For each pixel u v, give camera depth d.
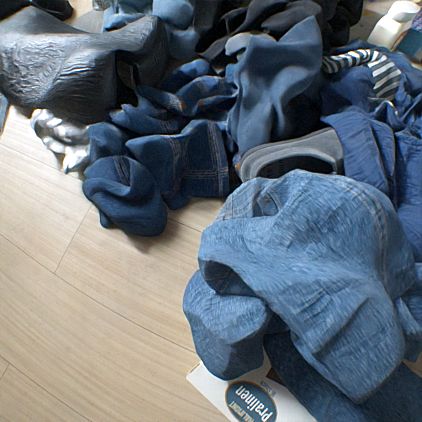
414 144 0.325
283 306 0.171
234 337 0.219
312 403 0.278
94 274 0.396
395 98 0.427
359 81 0.403
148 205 0.394
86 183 0.393
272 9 0.481
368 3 0.770
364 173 0.301
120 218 0.385
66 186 0.463
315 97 0.454
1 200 0.457
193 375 0.307
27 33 0.516
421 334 0.244
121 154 0.413
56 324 0.361
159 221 0.401
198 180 0.438
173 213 0.436
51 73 0.495
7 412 0.306
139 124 0.392
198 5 0.549
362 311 0.169
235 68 0.488
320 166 0.409
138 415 0.308
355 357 0.158
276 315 0.274
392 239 0.224
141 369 0.337
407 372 0.300
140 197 0.394
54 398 0.314
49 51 0.493
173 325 0.364
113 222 0.392
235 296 0.263
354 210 0.218
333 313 0.166
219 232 0.286
